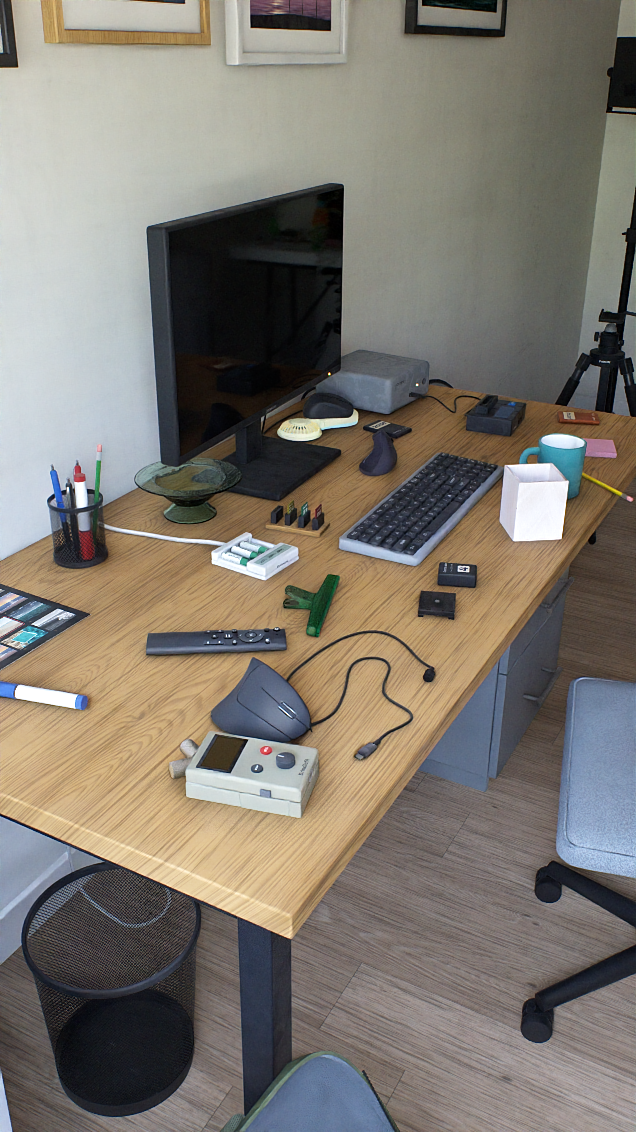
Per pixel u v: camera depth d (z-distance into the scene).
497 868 2.036
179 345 1.559
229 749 1.096
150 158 1.713
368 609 1.449
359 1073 1.077
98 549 1.560
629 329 4.339
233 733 1.175
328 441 2.070
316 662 1.323
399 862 2.049
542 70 3.294
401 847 2.088
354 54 2.228
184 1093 1.592
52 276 1.573
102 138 1.603
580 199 3.993
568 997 1.667
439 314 2.981
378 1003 1.746
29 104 1.459
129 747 1.159
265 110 1.977
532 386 3.976
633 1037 1.689
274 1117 1.018
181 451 1.624
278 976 1.046
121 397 1.784
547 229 3.707
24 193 1.487
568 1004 1.747
